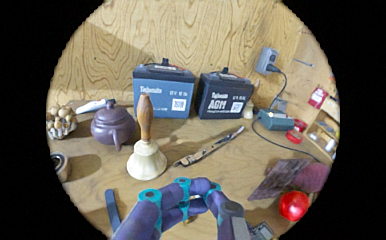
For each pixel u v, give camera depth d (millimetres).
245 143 387
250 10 402
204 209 99
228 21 411
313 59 2059
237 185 261
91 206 174
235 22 417
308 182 219
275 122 461
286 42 502
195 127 412
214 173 278
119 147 241
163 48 414
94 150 267
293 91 2535
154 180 240
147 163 234
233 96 439
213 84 391
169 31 389
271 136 447
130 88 460
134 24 353
